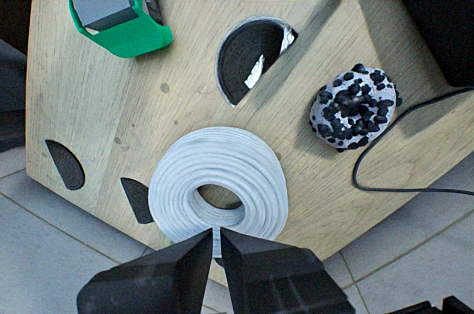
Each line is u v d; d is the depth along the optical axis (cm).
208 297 30.6
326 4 14.1
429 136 17.1
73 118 21.9
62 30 17.6
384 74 13.6
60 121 22.4
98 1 11.3
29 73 20.1
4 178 26.5
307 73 16.4
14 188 26.3
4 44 53.0
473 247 14.2
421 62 14.7
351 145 15.5
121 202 26.9
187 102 19.1
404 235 20.0
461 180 17.8
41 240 23.6
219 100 18.5
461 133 16.5
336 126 14.8
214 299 30.9
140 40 14.2
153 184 17.6
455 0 9.9
